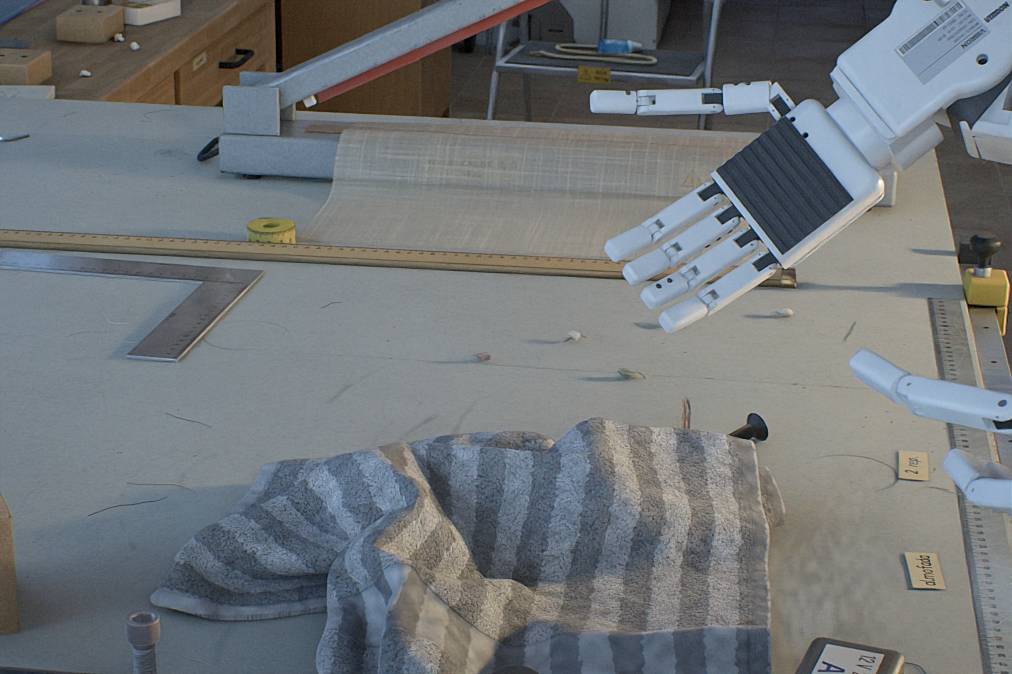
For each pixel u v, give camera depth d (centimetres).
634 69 440.3
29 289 171.6
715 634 111.4
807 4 761.4
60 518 130.0
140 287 172.5
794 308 169.8
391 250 180.6
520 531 123.2
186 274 175.0
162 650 114.2
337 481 122.5
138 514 130.7
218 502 132.6
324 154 201.3
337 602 115.5
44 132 220.1
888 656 107.2
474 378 153.9
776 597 121.2
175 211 193.3
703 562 123.9
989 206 515.5
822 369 156.7
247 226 183.7
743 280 133.7
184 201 196.5
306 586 120.8
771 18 735.8
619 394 151.2
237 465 138.2
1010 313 439.7
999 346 163.7
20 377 152.8
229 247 180.8
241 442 141.9
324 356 157.8
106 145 215.4
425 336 162.3
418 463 125.4
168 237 183.3
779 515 129.4
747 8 752.6
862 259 182.4
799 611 119.6
